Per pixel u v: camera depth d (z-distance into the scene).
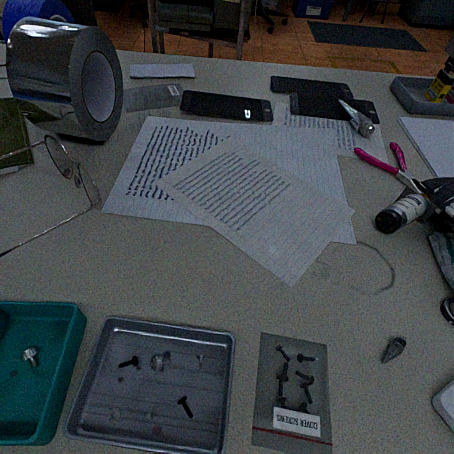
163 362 0.225
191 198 0.345
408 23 3.427
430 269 0.307
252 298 0.274
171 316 0.258
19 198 0.330
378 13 3.599
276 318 0.263
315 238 0.321
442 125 0.481
